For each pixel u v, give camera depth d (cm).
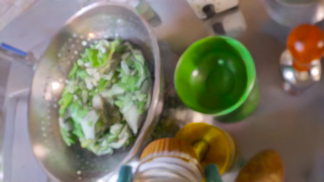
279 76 26.3
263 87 27.1
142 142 23.7
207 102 29.1
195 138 25.2
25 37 58.8
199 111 25.7
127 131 27.8
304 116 23.4
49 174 27.9
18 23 51.4
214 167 18.2
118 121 29.6
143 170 17.4
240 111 28.0
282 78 26.0
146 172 17.6
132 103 28.8
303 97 24.0
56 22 52.9
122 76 31.3
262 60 28.0
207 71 30.7
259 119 26.4
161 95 25.1
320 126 22.0
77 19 34.8
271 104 26.1
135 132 27.6
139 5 38.7
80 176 28.8
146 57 35.0
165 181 17.0
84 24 35.8
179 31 36.3
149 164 17.6
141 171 17.6
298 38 17.8
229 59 28.9
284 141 24.1
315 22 24.8
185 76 29.8
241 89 27.1
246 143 26.6
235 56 27.8
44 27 54.7
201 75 30.8
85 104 34.2
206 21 34.1
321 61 23.5
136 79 28.5
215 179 16.4
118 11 30.9
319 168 20.9
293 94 24.8
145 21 25.2
